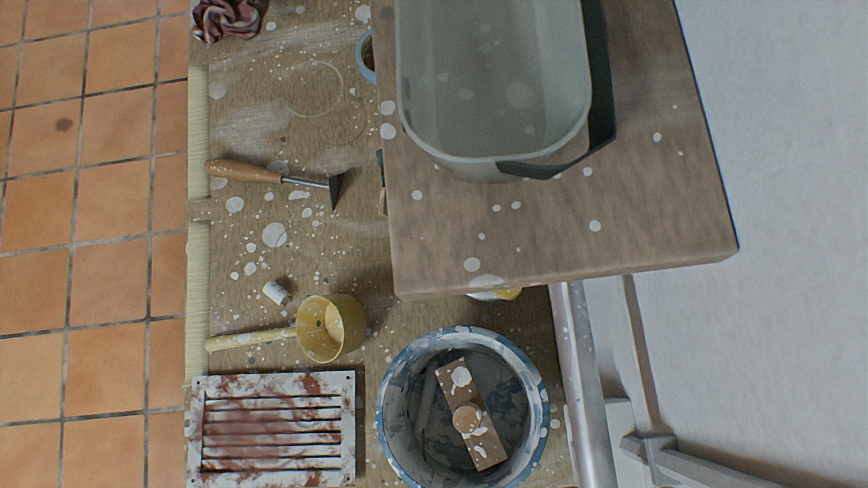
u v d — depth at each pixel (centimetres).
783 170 19.7
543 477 67.9
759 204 21.7
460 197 25.3
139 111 180.6
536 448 57.2
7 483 153.8
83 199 174.4
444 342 65.0
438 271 24.6
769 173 20.7
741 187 23.0
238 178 79.9
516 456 63.1
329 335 74.6
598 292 52.7
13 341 164.6
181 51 185.0
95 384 158.8
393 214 25.4
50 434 156.3
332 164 81.2
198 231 80.5
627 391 46.3
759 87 20.6
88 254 169.4
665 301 34.2
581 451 34.3
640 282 38.9
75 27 192.2
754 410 24.2
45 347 163.1
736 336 25.1
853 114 15.8
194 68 87.7
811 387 19.6
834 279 17.6
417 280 24.5
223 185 82.1
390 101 26.9
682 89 25.6
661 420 37.9
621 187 24.7
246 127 84.2
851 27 15.3
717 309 26.8
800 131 18.4
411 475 58.2
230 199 81.4
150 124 178.9
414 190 25.6
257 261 78.5
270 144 83.0
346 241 78.0
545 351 71.7
